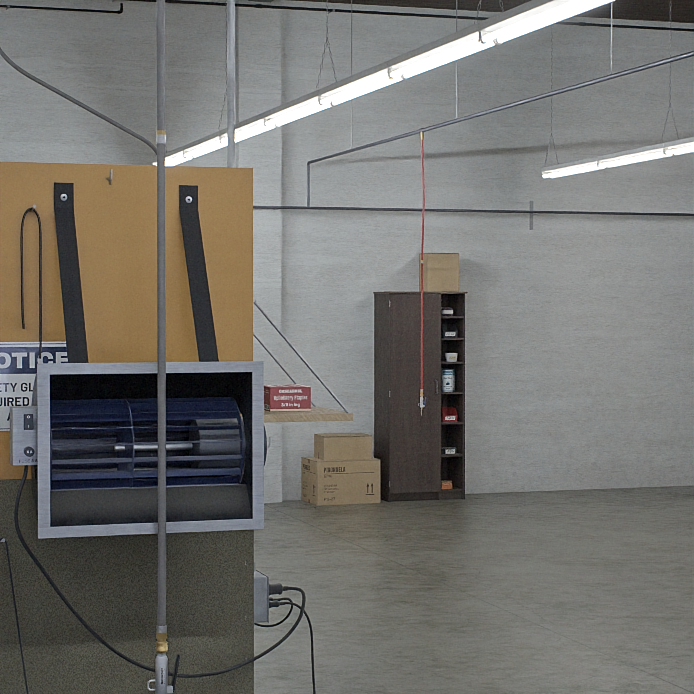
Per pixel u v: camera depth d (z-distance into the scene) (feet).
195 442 10.860
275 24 50.254
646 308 54.678
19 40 48.362
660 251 54.781
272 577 36.721
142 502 10.728
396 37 51.839
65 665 11.398
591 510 48.641
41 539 11.328
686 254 55.072
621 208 54.316
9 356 11.228
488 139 52.851
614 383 54.394
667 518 46.818
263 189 50.267
